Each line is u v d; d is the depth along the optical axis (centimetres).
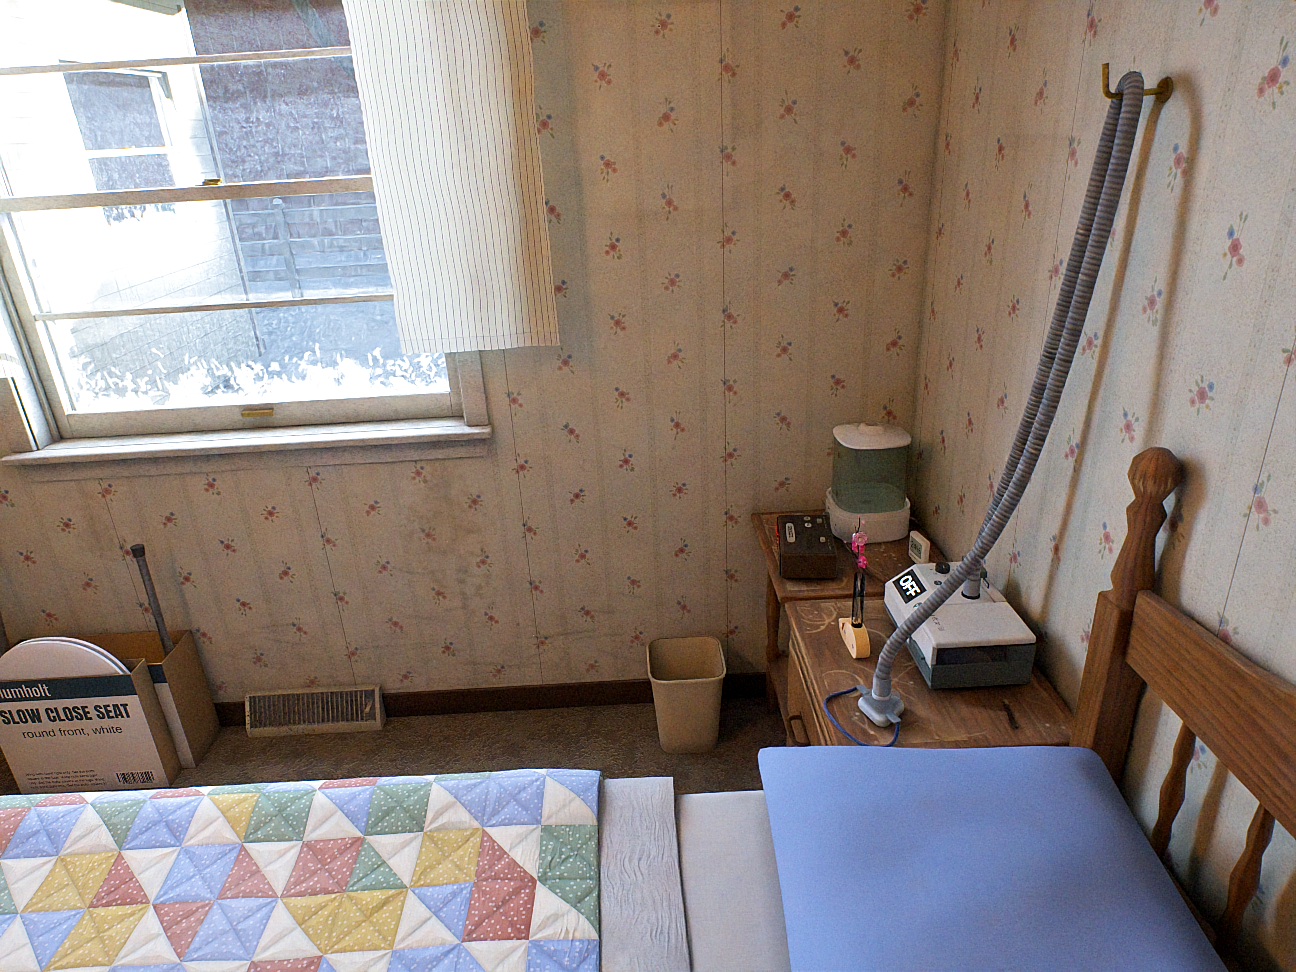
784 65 177.7
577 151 183.7
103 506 215.2
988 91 157.1
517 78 170.8
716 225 190.4
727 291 196.3
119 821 117.5
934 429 195.3
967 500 178.2
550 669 237.5
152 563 221.9
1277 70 88.6
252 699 236.6
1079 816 97.0
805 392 206.4
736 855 111.1
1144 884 89.6
